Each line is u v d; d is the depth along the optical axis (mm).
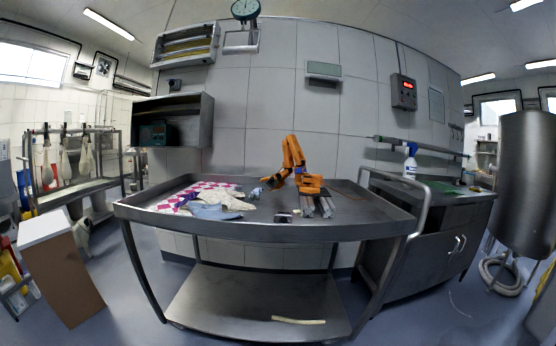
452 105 944
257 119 1025
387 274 457
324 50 942
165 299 816
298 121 1022
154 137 913
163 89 999
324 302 819
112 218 1651
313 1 1844
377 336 592
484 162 2281
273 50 952
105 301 556
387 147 1029
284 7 2073
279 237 423
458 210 608
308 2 1886
